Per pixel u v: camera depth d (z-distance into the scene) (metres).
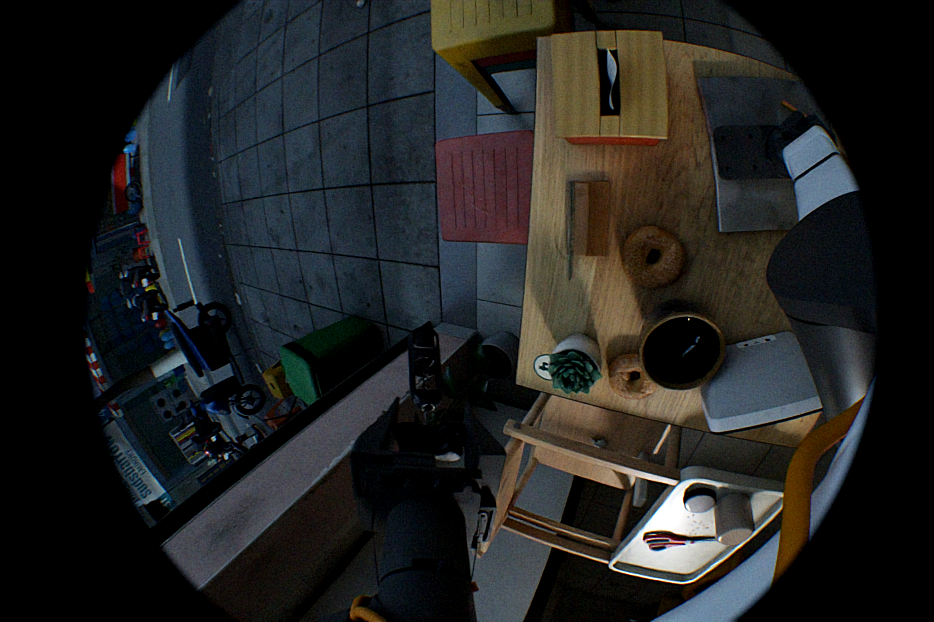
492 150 0.690
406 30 1.018
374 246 1.565
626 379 0.465
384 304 1.708
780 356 0.303
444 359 1.257
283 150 1.606
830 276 0.055
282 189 1.739
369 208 1.482
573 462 0.850
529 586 0.731
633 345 0.460
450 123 1.134
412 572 0.131
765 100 0.234
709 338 0.370
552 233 0.449
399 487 0.185
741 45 0.562
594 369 0.428
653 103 0.255
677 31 0.651
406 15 0.983
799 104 0.207
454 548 0.155
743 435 0.421
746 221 0.311
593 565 1.930
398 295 1.626
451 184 0.772
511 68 0.638
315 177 1.567
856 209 0.052
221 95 1.716
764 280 0.333
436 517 0.173
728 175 0.294
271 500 0.609
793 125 0.162
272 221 1.913
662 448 1.292
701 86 0.270
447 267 1.419
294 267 1.980
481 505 0.220
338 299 1.878
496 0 0.434
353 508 0.833
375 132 1.292
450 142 0.724
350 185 1.481
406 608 0.110
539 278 0.487
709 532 0.476
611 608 2.013
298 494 0.643
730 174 0.293
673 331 0.411
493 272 1.326
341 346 1.560
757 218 0.302
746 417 0.292
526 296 0.510
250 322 2.743
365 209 1.496
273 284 2.212
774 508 0.377
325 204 1.615
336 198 1.555
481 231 0.791
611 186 0.386
